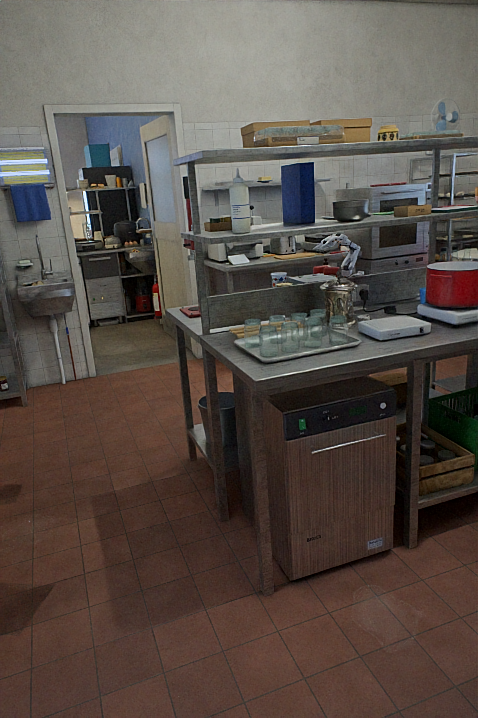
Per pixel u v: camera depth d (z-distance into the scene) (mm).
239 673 1705
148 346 5466
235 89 4439
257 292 2318
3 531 2535
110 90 4121
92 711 1620
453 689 1609
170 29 4156
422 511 2454
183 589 2077
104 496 2764
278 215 4854
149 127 5071
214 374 2272
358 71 4766
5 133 3954
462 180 5441
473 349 2065
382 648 1759
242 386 2204
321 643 1793
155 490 2784
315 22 4525
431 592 1978
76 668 1769
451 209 2334
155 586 2104
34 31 3858
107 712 1613
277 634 1840
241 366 1844
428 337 2022
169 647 1820
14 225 4130
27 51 3874
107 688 1690
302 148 2000
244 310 2319
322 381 1863
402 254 4684
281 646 1792
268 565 1981
